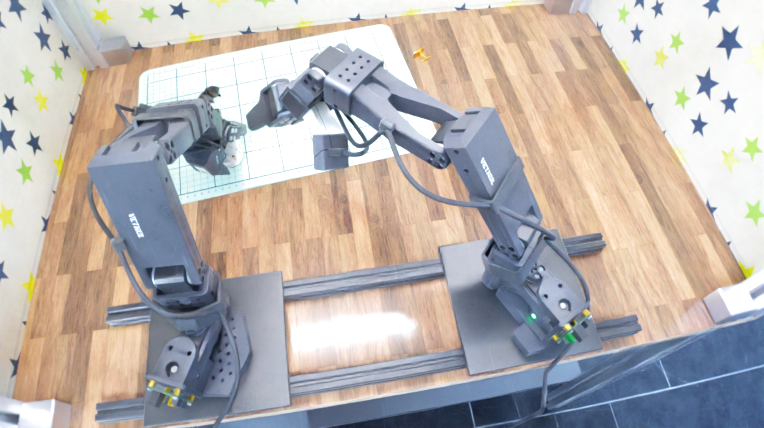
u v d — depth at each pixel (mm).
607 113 730
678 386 1290
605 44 819
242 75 775
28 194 595
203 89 759
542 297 466
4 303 521
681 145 673
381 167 676
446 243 611
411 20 852
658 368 1318
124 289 579
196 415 477
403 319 558
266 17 814
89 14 743
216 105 740
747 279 534
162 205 366
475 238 615
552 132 709
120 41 779
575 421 1248
